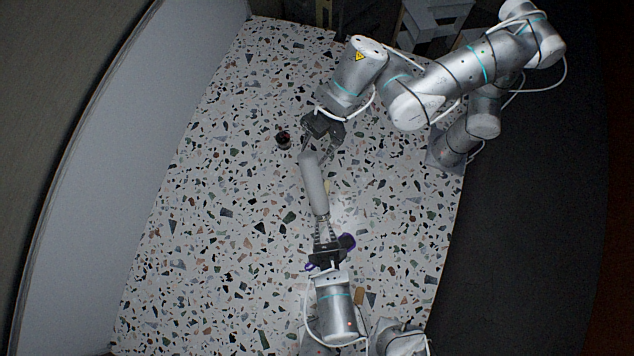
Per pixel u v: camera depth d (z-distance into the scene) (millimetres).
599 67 2480
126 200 1085
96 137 835
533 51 558
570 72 2443
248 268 1215
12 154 654
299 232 1251
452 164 1280
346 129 1365
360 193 1290
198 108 1407
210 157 1340
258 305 1176
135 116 999
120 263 1128
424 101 626
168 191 1302
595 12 2639
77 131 740
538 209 2091
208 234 1252
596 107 2341
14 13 503
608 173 2159
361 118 1379
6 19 488
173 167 1331
